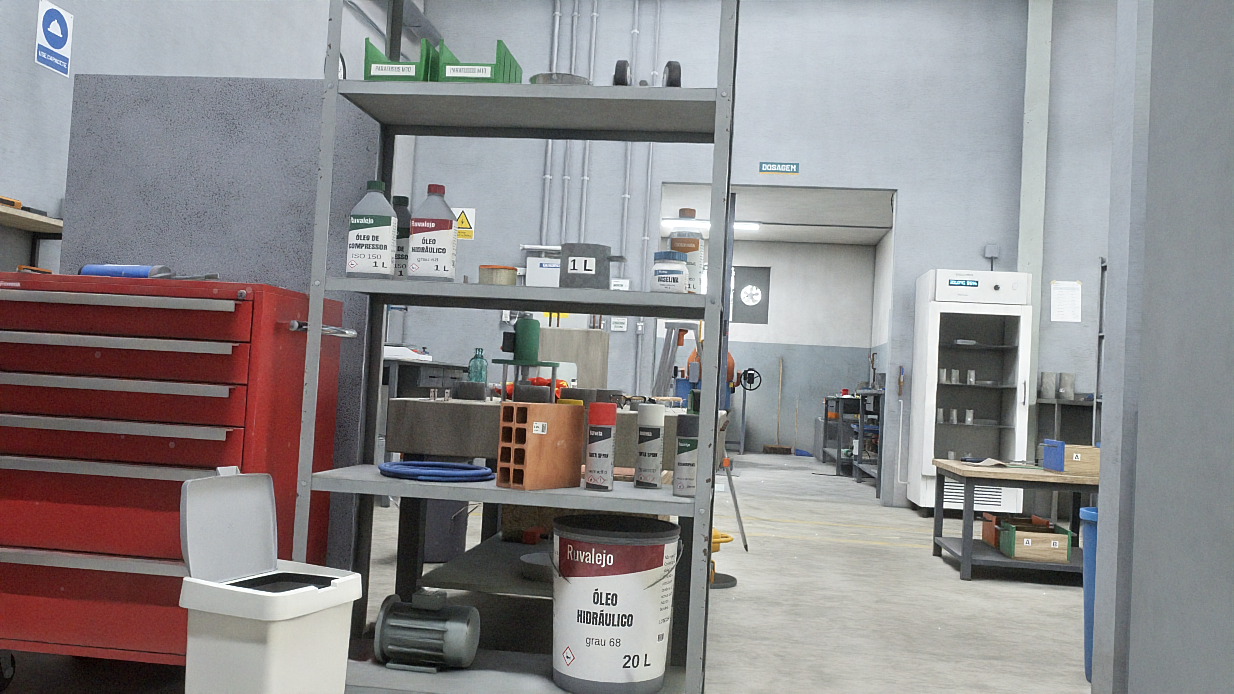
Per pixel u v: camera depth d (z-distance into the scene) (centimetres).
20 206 364.0
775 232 1361.0
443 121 269.6
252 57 564.5
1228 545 76.4
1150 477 91.6
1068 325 774.1
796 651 324.1
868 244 1420.1
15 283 237.6
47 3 400.4
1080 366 771.7
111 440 233.2
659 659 237.1
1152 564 90.1
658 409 250.4
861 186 796.7
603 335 493.3
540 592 287.6
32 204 398.1
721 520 644.5
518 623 340.7
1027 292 718.8
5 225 382.8
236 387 230.2
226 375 230.6
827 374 1422.7
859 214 1194.3
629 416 282.8
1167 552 87.1
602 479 236.7
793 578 453.7
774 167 805.0
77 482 233.7
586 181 818.9
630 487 250.0
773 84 808.2
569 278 237.5
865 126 798.4
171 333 232.6
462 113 260.3
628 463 282.3
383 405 798.1
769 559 502.3
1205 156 83.7
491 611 356.1
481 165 833.0
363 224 241.9
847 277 1425.4
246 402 230.2
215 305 228.1
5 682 243.4
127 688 250.8
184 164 296.1
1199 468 81.9
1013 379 737.9
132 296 230.5
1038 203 768.0
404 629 243.6
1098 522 286.4
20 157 390.3
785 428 1426.1
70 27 414.4
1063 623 389.9
